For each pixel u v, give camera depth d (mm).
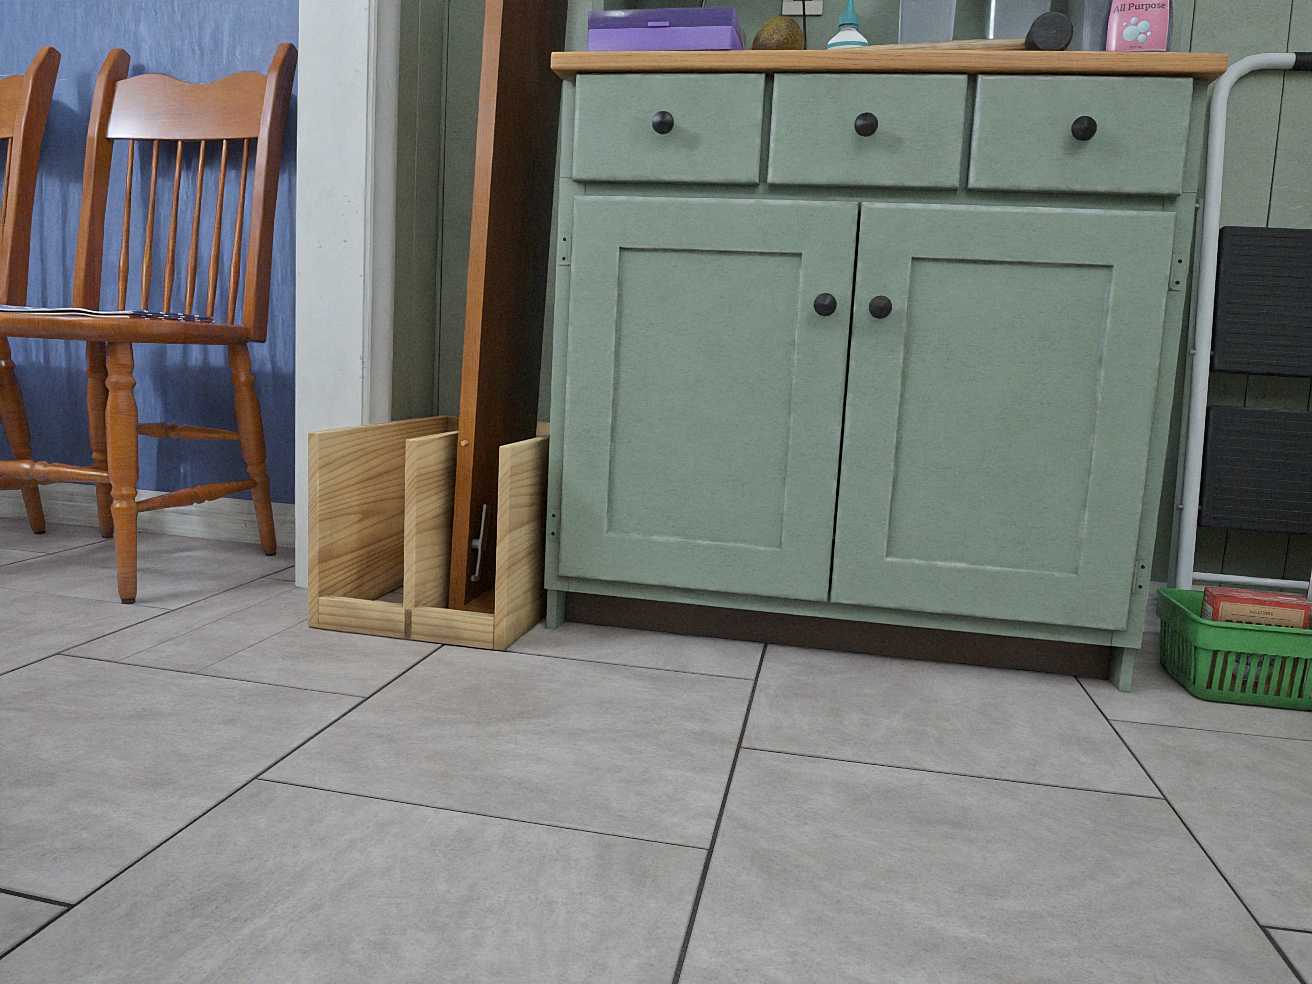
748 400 1322
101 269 1829
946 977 665
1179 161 1170
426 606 1400
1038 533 1268
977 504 1279
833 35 1589
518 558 1366
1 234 1840
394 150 1564
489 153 1348
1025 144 1203
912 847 848
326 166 1515
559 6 1553
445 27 1741
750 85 1261
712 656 1369
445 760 978
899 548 1307
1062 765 1043
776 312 1299
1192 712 1233
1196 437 1482
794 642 1437
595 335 1346
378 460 1541
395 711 1101
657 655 1361
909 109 1226
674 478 1357
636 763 997
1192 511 1483
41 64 1810
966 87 1210
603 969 656
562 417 1392
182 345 1933
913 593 1304
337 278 1536
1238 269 1472
